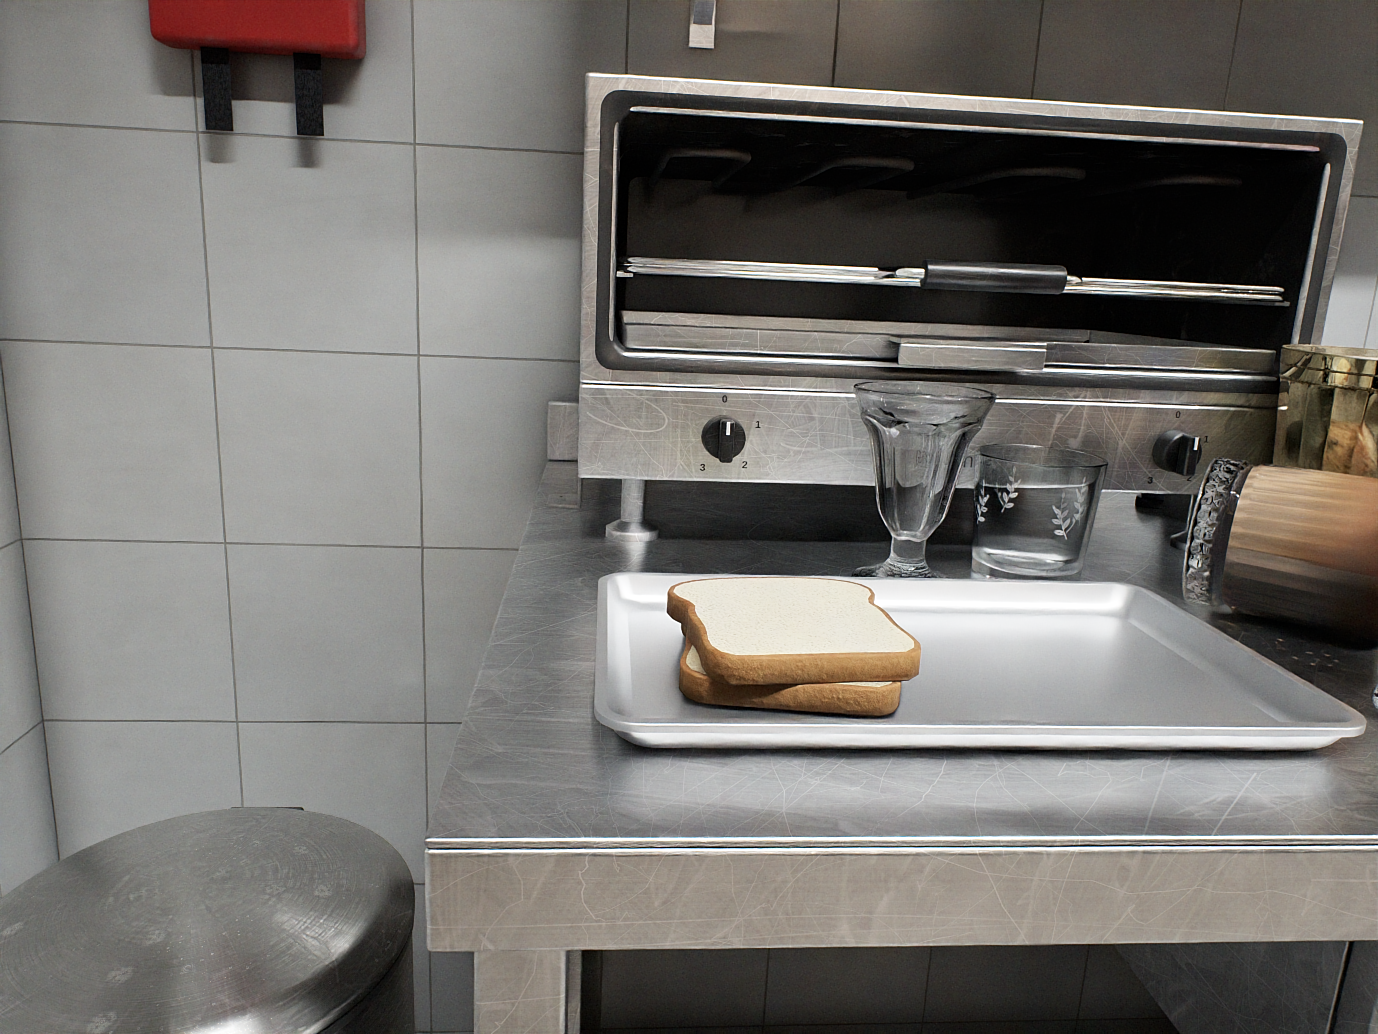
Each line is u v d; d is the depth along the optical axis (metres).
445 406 0.987
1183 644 0.526
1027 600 0.582
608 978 1.158
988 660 0.500
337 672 1.044
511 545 1.026
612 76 0.608
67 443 0.967
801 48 0.933
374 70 0.909
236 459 0.983
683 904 0.338
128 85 0.897
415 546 1.018
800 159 0.801
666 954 1.156
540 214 0.950
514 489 1.012
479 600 1.037
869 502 0.864
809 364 0.659
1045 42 0.948
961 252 0.934
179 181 0.919
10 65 0.886
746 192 0.906
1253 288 0.672
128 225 0.925
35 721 1.019
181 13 0.848
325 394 0.975
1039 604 0.581
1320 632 0.572
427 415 0.987
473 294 0.963
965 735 0.394
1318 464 0.629
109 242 0.927
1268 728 0.398
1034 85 0.957
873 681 0.428
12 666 0.977
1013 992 1.206
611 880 0.334
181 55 0.894
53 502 0.980
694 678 0.428
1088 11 0.944
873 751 0.401
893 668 0.428
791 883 0.340
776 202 0.910
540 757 0.384
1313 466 0.632
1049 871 0.346
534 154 0.937
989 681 0.473
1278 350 0.695
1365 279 1.027
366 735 1.063
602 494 0.848
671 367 0.652
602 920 0.337
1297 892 0.356
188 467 0.982
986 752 0.404
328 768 1.069
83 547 0.993
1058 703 0.451
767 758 0.391
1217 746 0.408
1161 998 0.530
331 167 0.926
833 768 0.385
